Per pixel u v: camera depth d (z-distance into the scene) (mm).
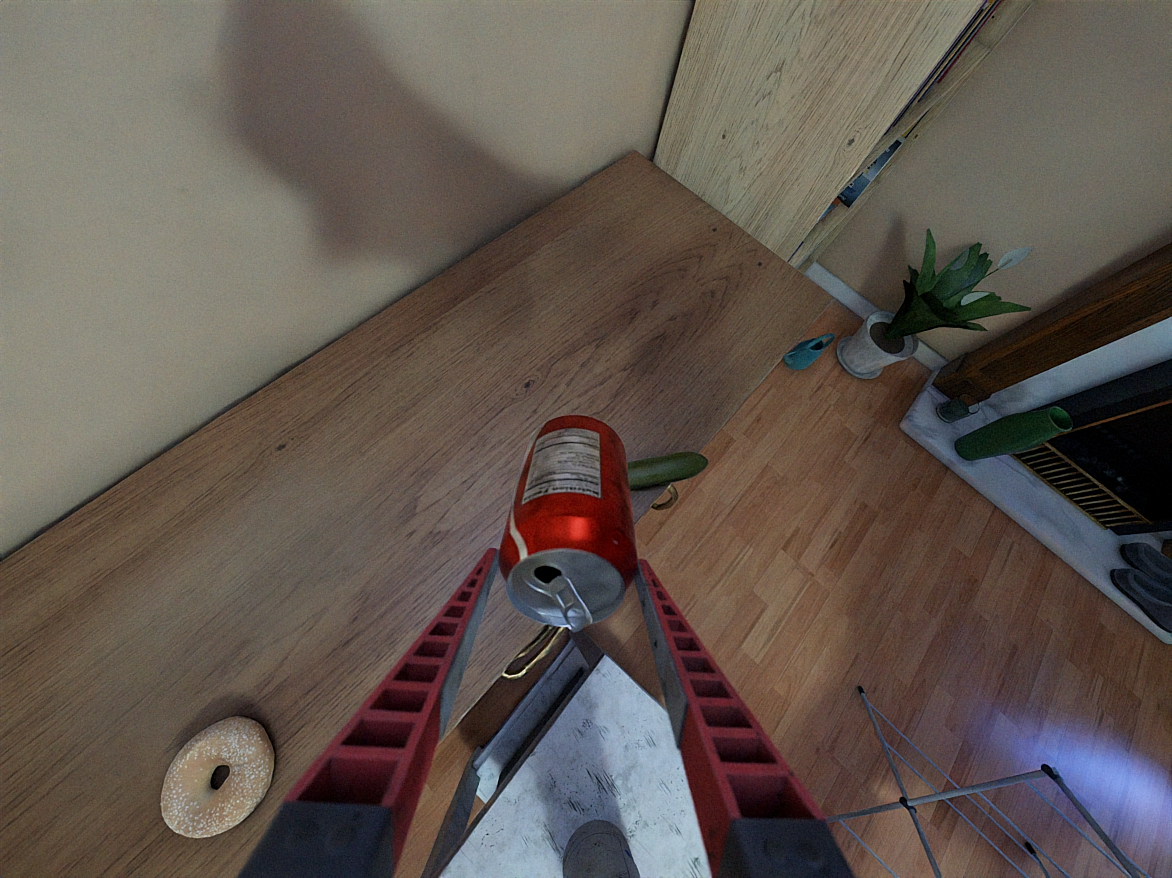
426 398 513
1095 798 1098
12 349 311
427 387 519
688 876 524
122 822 339
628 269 630
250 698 381
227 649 393
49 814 334
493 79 457
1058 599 1302
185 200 329
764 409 1432
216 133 315
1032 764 1112
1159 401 1073
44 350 326
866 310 1610
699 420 548
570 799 539
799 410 1448
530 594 181
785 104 591
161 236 334
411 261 554
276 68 315
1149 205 962
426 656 125
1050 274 1171
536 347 560
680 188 713
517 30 438
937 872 690
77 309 325
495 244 617
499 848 512
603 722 576
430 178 486
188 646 390
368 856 69
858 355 1462
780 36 542
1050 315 1190
